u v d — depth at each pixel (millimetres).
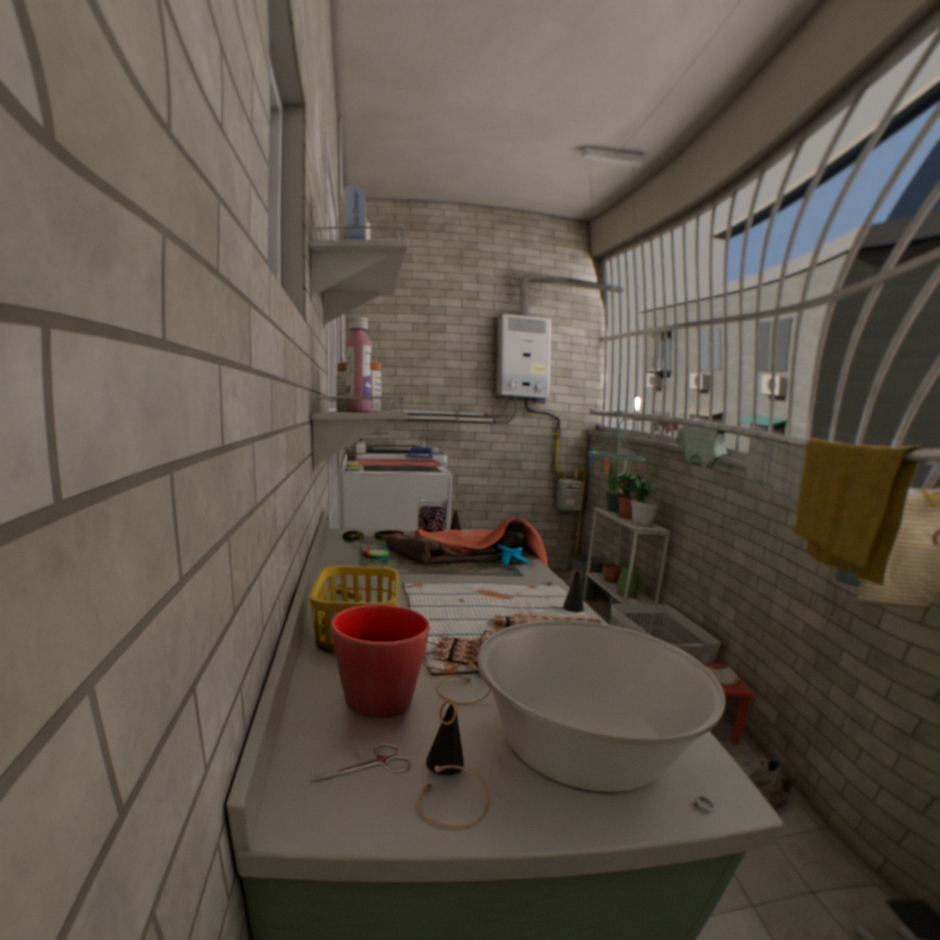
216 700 375
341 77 1541
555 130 1817
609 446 3329
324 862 407
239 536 441
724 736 1940
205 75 232
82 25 127
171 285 246
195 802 322
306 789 480
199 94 226
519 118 1758
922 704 1075
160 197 208
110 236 170
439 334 3448
